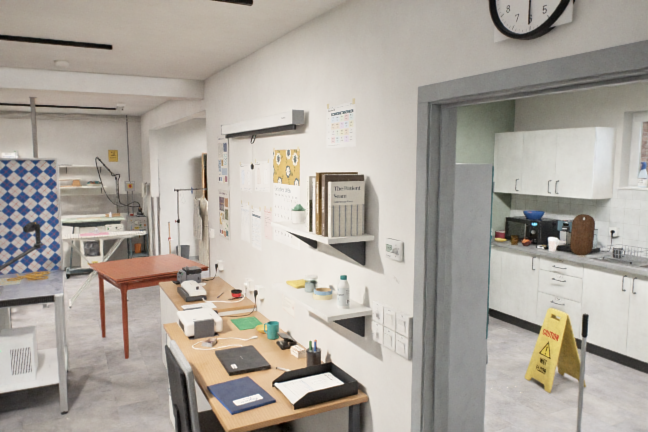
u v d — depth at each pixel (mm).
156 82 4596
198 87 4768
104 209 8591
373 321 2252
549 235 5520
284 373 2476
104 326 5250
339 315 2219
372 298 2305
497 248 5737
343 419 2436
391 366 2194
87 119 8344
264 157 3449
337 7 2461
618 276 4490
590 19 1302
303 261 2961
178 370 2330
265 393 2360
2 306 3403
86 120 8290
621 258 4598
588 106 5288
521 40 1498
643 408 3765
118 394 3989
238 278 4113
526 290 5401
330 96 2568
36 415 3661
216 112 4453
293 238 3072
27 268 4237
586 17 1311
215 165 4566
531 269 5330
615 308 4529
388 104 2119
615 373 4381
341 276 2301
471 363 2458
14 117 7838
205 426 2619
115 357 4734
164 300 4215
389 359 2205
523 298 5442
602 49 1264
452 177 1952
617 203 5053
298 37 2873
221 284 4314
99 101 6542
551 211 5743
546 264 5159
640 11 1190
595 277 4686
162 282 4384
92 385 4147
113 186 8622
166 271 4835
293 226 2560
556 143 5286
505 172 5913
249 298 3885
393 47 2068
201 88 4781
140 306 6378
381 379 2271
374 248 2270
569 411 3720
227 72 4107
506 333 5389
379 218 2222
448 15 1770
